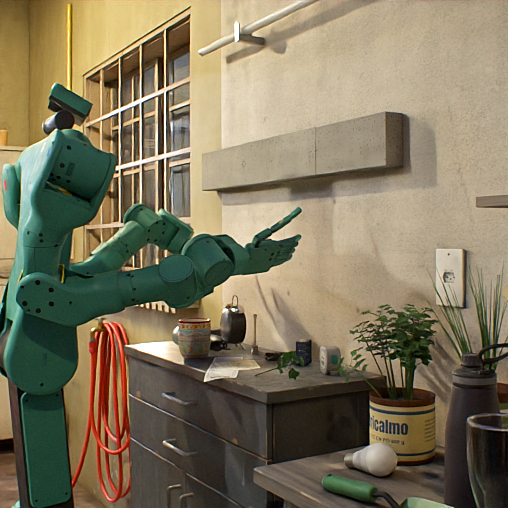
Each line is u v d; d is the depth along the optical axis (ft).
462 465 3.604
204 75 7.914
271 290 6.788
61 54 12.568
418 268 5.129
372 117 5.275
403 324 4.359
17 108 14.430
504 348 4.483
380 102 5.455
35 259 4.762
